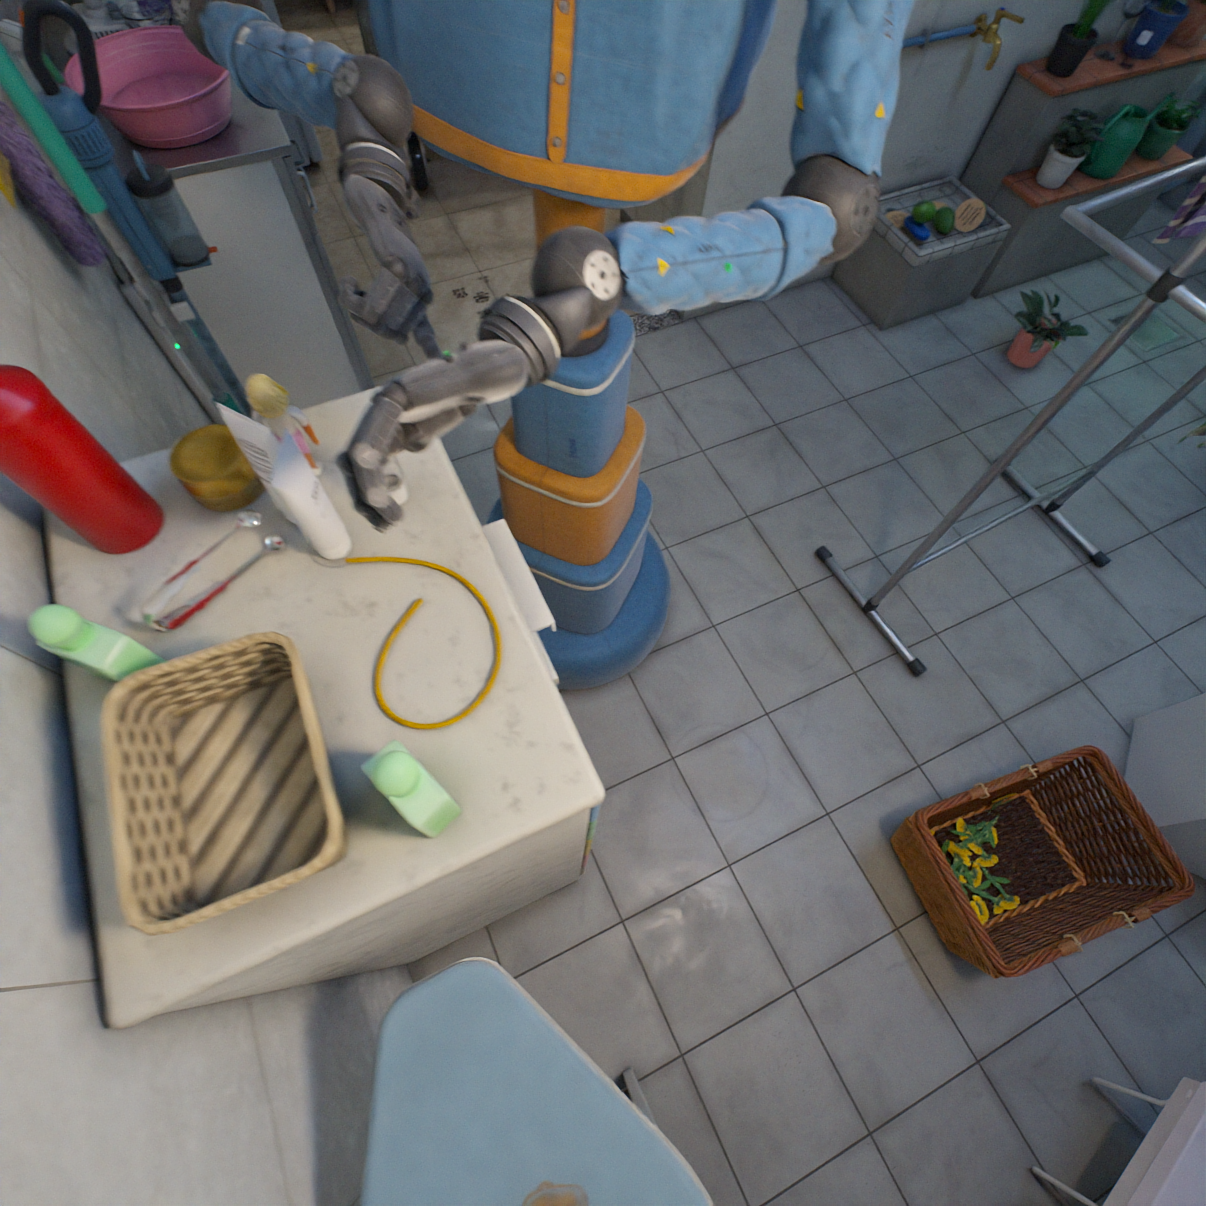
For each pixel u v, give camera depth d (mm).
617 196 681
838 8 499
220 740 592
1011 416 2278
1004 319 2505
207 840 553
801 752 1710
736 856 1587
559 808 581
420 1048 689
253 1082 681
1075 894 1523
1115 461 2202
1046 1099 1389
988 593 1950
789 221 549
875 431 2223
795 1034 1425
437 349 637
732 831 1613
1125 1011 1468
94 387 1041
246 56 650
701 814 1629
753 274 553
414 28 647
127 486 641
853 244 599
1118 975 1501
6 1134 400
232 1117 623
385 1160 646
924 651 1855
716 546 1990
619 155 653
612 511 1286
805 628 1874
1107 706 1800
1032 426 1202
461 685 629
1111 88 2142
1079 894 1520
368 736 604
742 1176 1312
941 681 1815
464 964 730
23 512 688
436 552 695
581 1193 640
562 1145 657
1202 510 2121
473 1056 687
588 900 1531
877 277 2368
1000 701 1795
